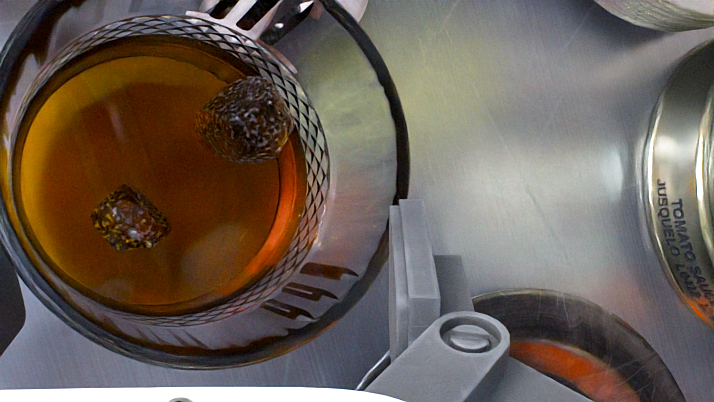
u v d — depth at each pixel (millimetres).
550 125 297
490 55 285
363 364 253
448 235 272
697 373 328
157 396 84
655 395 298
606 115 311
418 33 270
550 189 295
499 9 288
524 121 291
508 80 288
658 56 327
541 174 294
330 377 247
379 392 94
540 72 296
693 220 298
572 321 280
